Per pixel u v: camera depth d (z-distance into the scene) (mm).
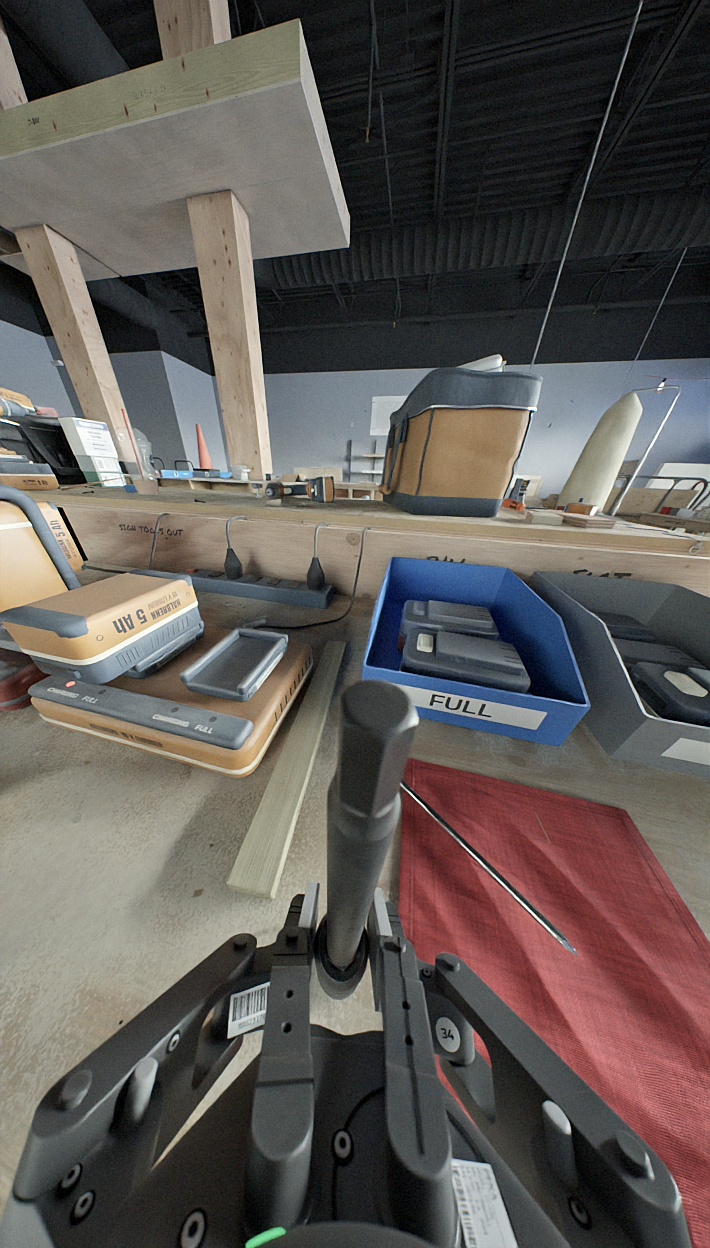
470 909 156
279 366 6660
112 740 231
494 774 231
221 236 1916
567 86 2602
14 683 255
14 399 1050
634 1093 110
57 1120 51
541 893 163
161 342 5699
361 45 2426
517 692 250
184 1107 68
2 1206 90
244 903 156
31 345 5182
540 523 603
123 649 225
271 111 1398
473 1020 78
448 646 279
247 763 206
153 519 588
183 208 1936
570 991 132
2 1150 97
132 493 920
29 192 1868
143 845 178
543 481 6564
